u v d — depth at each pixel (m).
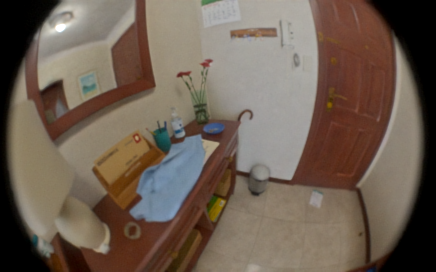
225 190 0.941
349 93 0.459
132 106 0.436
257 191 1.108
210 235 0.694
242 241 0.747
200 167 0.418
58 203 0.059
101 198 0.314
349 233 0.390
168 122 0.663
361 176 0.605
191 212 0.377
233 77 0.843
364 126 0.463
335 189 0.876
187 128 0.754
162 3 0.330
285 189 1.104
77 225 0.097
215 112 1.083
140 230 0.231
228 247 0.717
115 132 0.381
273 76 0.712
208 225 0.666
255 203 1.044
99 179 0.270
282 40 0.504
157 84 0.535
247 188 1.215
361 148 0.547
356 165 0.632
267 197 1.075
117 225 0.231
